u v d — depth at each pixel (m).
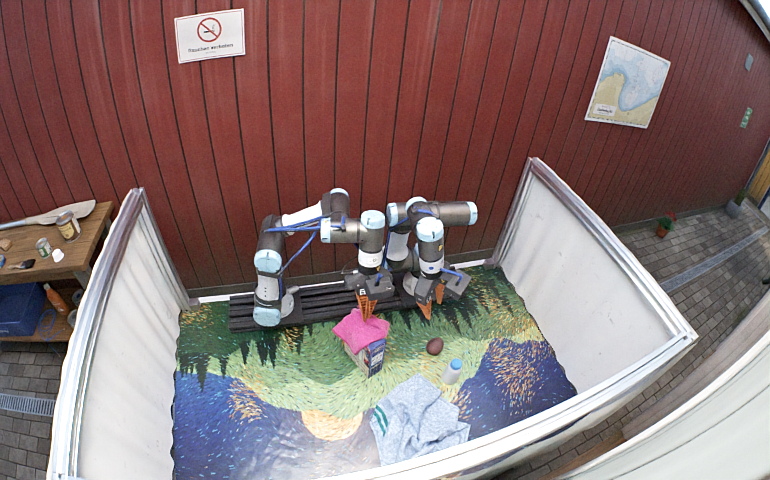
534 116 1.901
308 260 2.120
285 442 0.897
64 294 1.553
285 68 1.350
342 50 1.374
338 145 1.679
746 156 3.401
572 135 2.086
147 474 0.590
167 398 0.882
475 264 1.595
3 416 0.935
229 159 1.536
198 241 1.771
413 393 1.077
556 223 1.194
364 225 0.862
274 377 1.064
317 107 1.517
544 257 1.286
